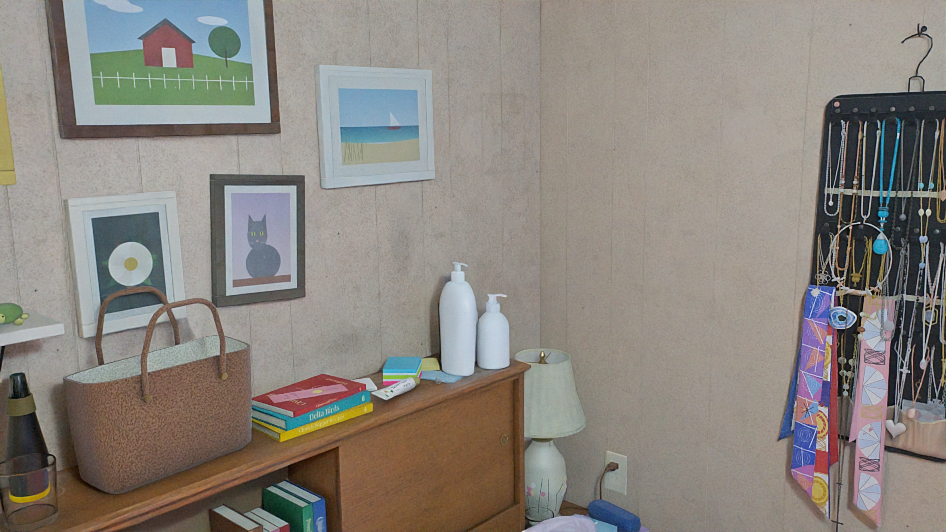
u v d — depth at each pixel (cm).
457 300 186.7
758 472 202.2
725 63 192.9
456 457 188.4
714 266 202.1
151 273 149.8
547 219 235.1
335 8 175.7
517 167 226.6
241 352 147.5
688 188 203.8
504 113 220.0
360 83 180.7
